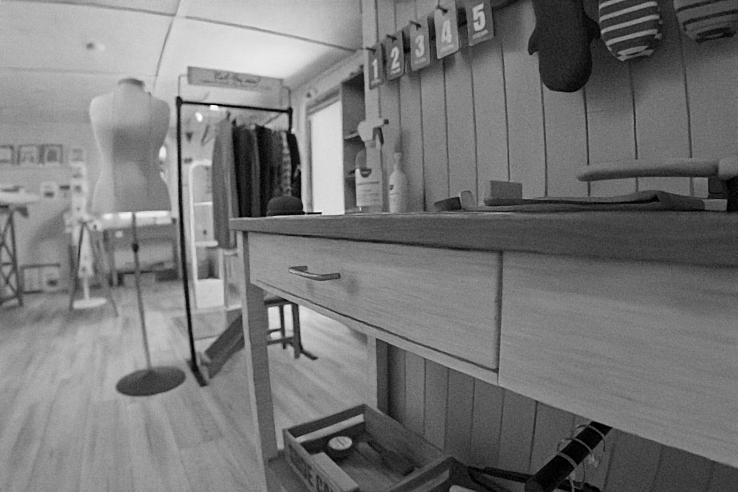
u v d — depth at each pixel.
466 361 0.342
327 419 0.957
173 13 2.116
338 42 2.772
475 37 0.724
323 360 2.149
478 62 0.778
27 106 3.353
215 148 2.079
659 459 0.510
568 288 0.253
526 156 0.709
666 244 0.176
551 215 0.236
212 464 1.172
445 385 0.940
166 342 2.445
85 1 1.795
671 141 0.486
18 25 1.859
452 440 0.926
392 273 0.419
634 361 0.214
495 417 0.808
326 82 3.384
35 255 4.149
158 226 4.709
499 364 0.308
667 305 0.197
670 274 0.195
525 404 0.741
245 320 0.878
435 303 0.366
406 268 0.399
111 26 2.140
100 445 1.216
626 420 0.217
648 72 0.499
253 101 4.207
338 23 2.458
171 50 2.625
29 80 2.724
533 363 0.280
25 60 2.346
